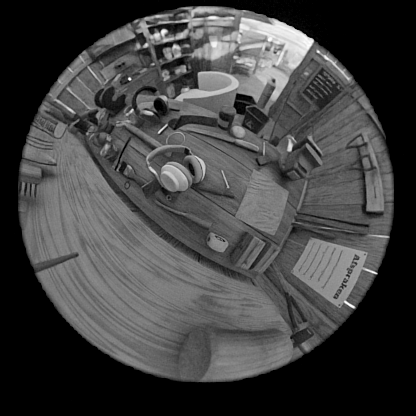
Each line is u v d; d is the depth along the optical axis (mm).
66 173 100
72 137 205
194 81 1256
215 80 721
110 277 67
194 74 1079
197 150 375
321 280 176
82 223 88
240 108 1239
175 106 404
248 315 105
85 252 61
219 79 687
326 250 257
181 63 846
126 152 377
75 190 111
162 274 142
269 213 352
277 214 352
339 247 183
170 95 1233
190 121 386
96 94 209
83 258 52
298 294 218
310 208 547
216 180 364
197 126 388
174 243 387
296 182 368
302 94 541
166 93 1085
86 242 74
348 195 224
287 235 642
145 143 380
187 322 67
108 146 332
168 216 351
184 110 399
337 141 342
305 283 253
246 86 1509
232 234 346
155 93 282
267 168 371
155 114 318
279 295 285
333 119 349
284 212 354
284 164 315
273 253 271
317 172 588
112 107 315
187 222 350
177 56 576
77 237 64
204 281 185
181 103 406
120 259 107
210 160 372
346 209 220
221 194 346
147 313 55
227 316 97
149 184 246
